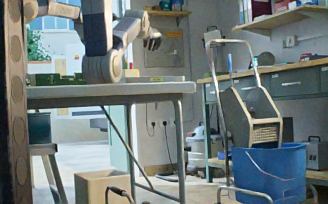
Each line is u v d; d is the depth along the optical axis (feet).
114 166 17.147
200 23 15.409
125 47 4.317
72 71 26.253
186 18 15.197
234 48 14.938
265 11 12.365
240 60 14.650
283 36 12.583
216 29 14.580
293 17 11.412
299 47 11.989
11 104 3.074
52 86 4.612
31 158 13.014
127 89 4.933
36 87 4.540
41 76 4.627
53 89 4.606
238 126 7.979
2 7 3.009
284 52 12.585
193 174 13.974
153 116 14.618
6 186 3.004
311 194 9.936
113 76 3.910
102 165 18.062
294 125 12.342
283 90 9.359
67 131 33.732
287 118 11.347
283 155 7.276
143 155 14.443
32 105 4.609
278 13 11.045
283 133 11.280
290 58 12.360
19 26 3.266
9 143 3.012
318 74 8.378
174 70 14.964
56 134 33.387
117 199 7.218
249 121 7.728
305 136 11.940
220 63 15.685
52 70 30.886
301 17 11.445
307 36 11.595
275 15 11.160
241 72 10.571
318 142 9.211
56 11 5.167
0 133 3.008
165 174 14.210
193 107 15.117
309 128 11.781
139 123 14.418
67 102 4.760
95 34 3.850
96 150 25.535
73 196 11.450
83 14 3.848
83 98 4.832
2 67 3.007
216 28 14.570
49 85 4.662
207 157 12.466
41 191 12.382
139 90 4.989
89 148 27.256
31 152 6.659
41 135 6.937
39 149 6.711
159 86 5.088
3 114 3.006
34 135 6.886
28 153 3.323
